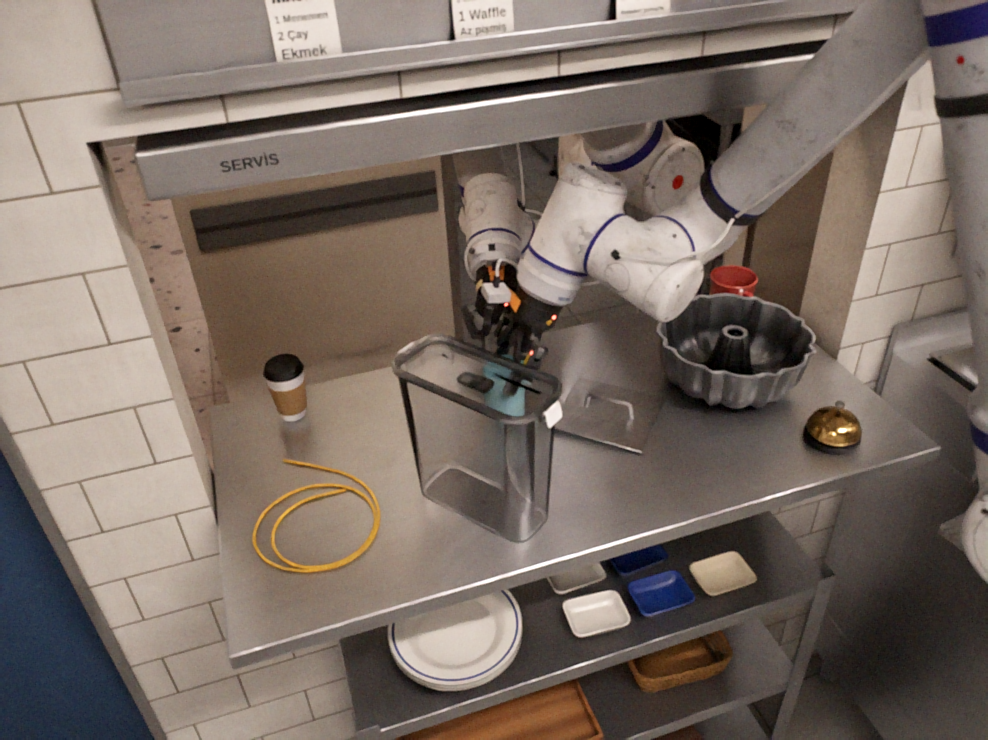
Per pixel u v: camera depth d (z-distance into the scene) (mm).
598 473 1240
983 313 775
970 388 1399
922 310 1463
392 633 1308
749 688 1547
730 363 1367
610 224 1117
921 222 1339
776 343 1448
